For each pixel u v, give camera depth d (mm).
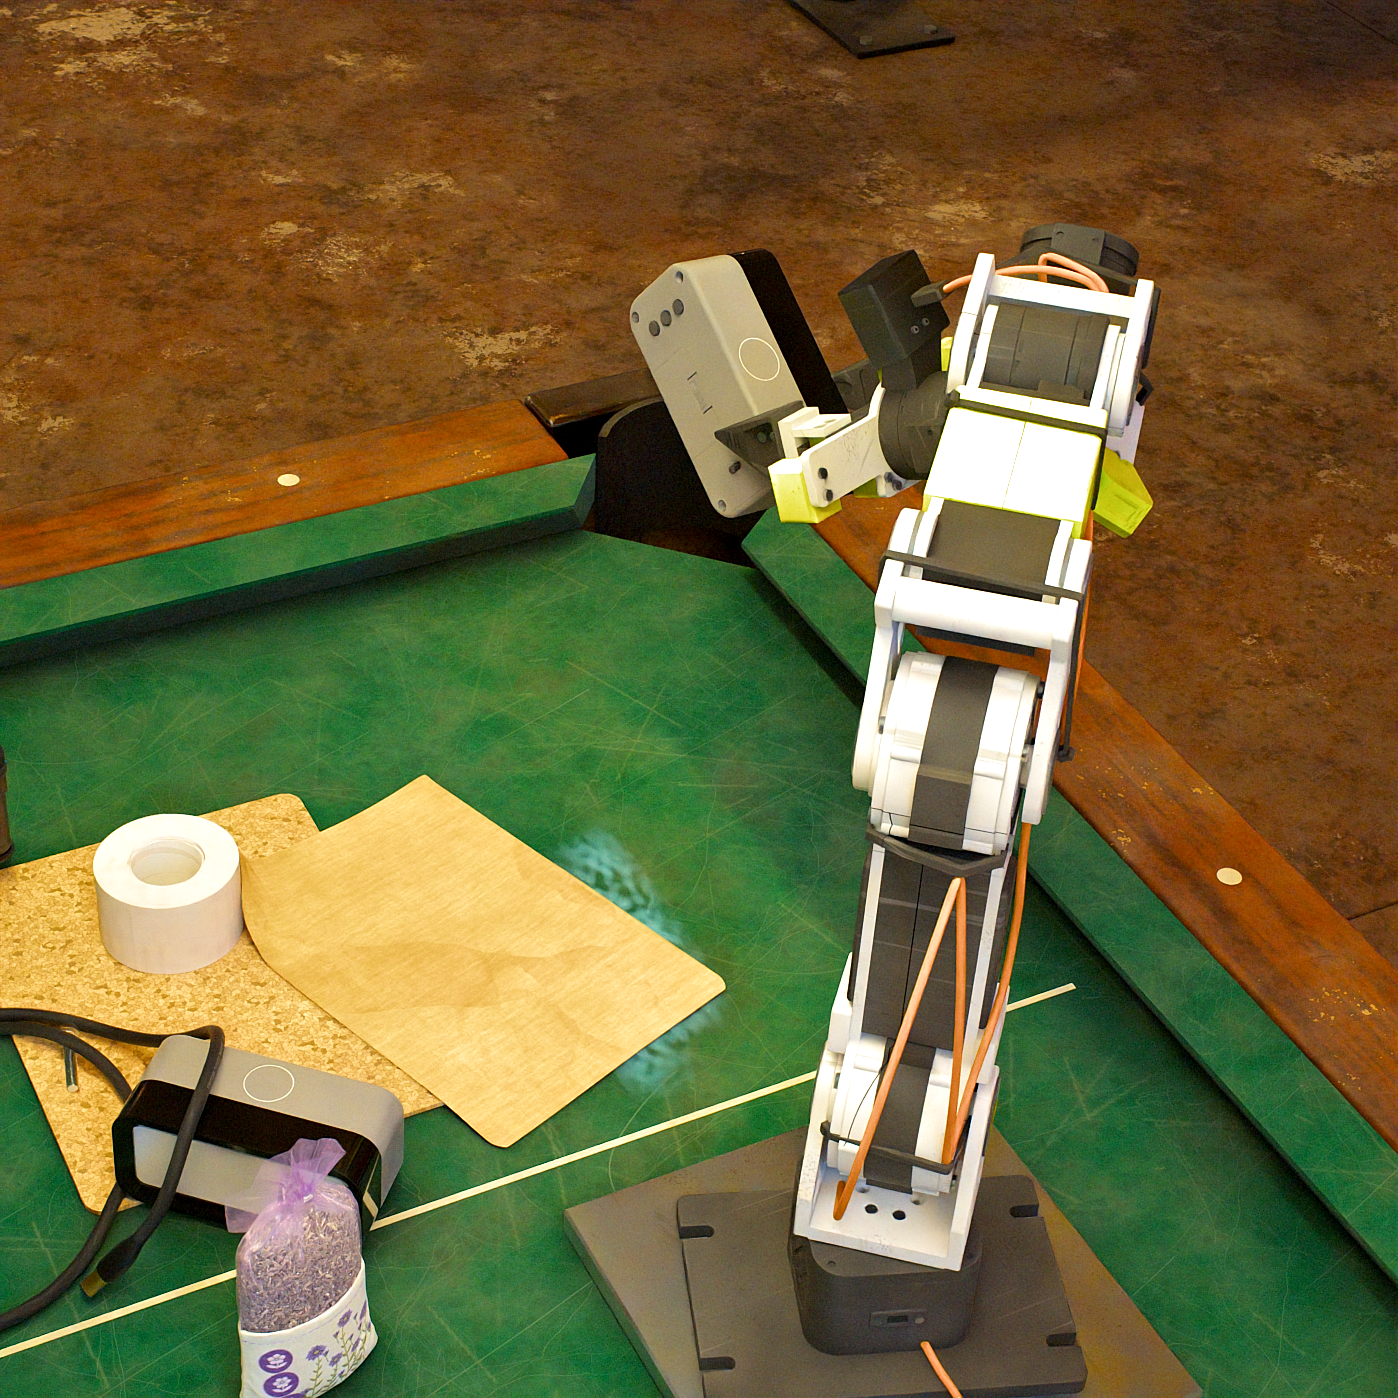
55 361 3404
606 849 1568
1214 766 2870
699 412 1389
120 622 1674
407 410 3355
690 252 3720
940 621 1059
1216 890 1505
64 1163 1355
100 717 1641
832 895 1546
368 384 3399
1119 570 3155
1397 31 4455
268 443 3278
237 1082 1315
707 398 1381
